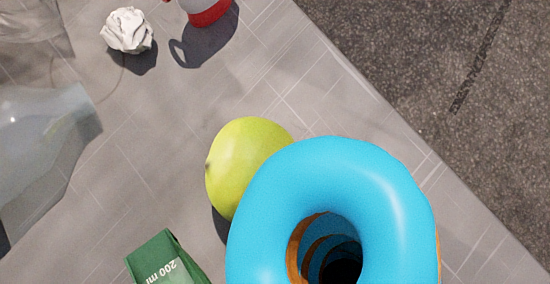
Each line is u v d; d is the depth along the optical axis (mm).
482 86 1385
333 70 442
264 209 241
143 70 445
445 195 413
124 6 461
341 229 268
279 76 441
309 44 448
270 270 241
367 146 233
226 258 251
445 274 397
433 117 1366
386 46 1420
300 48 448
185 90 439
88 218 413
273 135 365
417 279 211
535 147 1340
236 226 248
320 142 239
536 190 1312
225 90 439
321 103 434
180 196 416
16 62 449
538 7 1442
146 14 458
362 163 227
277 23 454
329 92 437
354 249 338
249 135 359
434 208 410
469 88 1384
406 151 423
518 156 1335
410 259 212
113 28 428
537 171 1324
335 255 373
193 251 405
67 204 416
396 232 214
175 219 412
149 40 430
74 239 409
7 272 403
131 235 409
